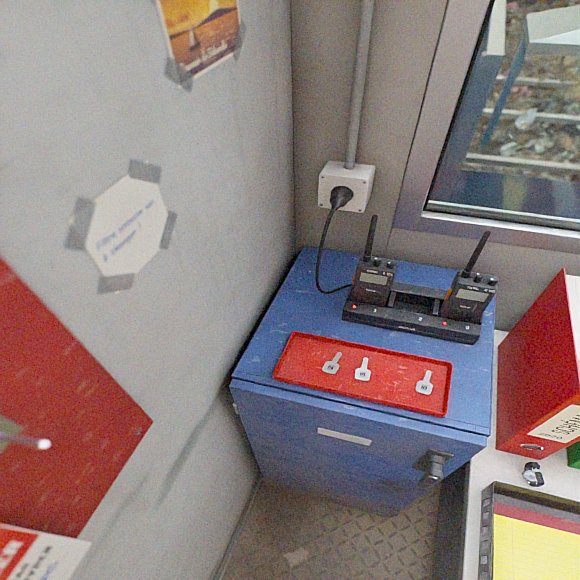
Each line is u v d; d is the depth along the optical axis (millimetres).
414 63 570
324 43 579
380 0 521
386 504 1115
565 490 736
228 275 609
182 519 722
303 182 790
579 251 751
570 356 602
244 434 986
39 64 241
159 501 600
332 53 587
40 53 240
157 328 455
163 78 348
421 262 883
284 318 776
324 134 695
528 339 784
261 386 676
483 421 624
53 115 259
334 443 783
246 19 452
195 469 713
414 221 793
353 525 1313
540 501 706
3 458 291
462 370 690
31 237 269
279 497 1375
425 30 535
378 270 673
